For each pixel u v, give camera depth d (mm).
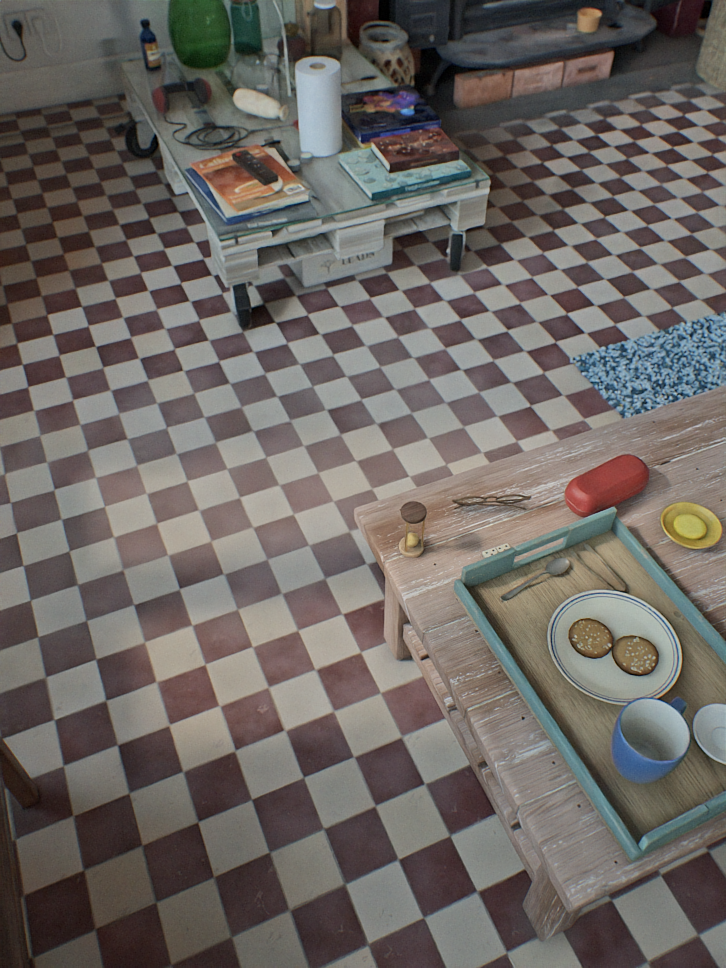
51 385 2284
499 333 2434
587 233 2781
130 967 1361
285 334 2431
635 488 1462
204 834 1498
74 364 2342
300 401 2243
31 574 1870
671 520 1445
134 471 2076
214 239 2262
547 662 1265
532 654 1274
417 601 1347
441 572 1385
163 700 1669
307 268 2533
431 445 2136
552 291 2569
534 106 3388
